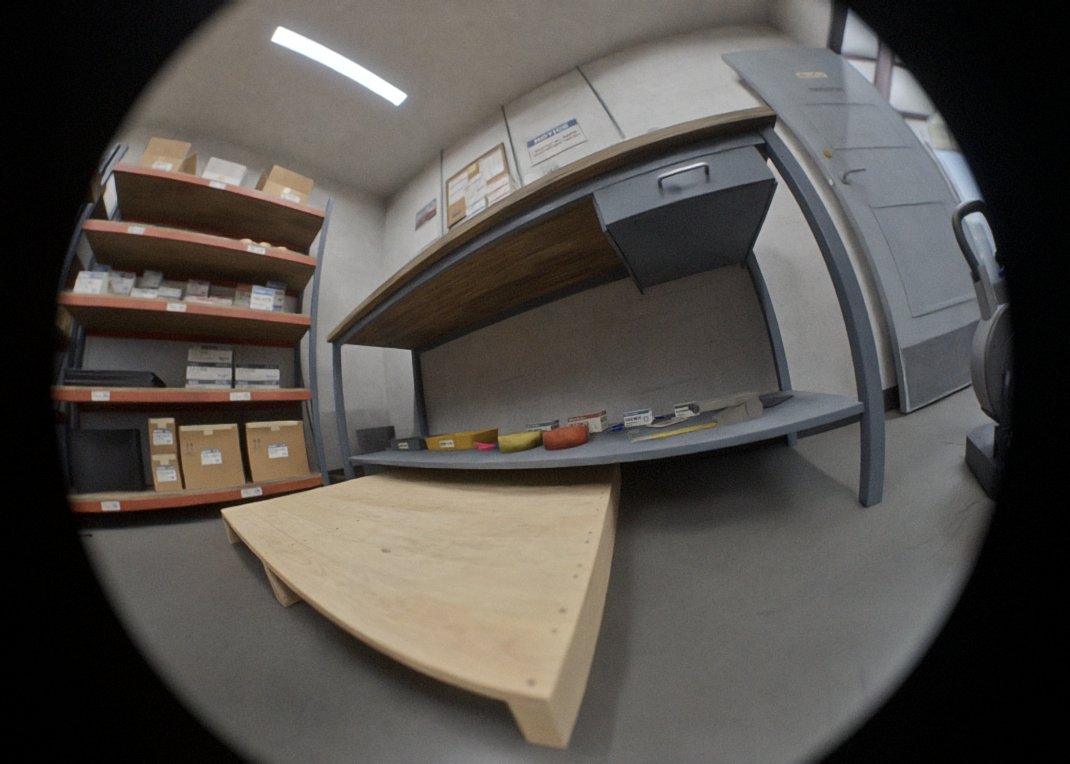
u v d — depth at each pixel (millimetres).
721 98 830
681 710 116
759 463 732
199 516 581
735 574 308
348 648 233
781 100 551
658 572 398
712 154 426
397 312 1205
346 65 823
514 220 703
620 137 1170
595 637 266
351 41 672
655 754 72
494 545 424
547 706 115
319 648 212
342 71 855
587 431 854
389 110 1379
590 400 1275
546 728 112
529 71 1302
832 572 183
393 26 687
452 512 622
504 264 989
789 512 397
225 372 953
